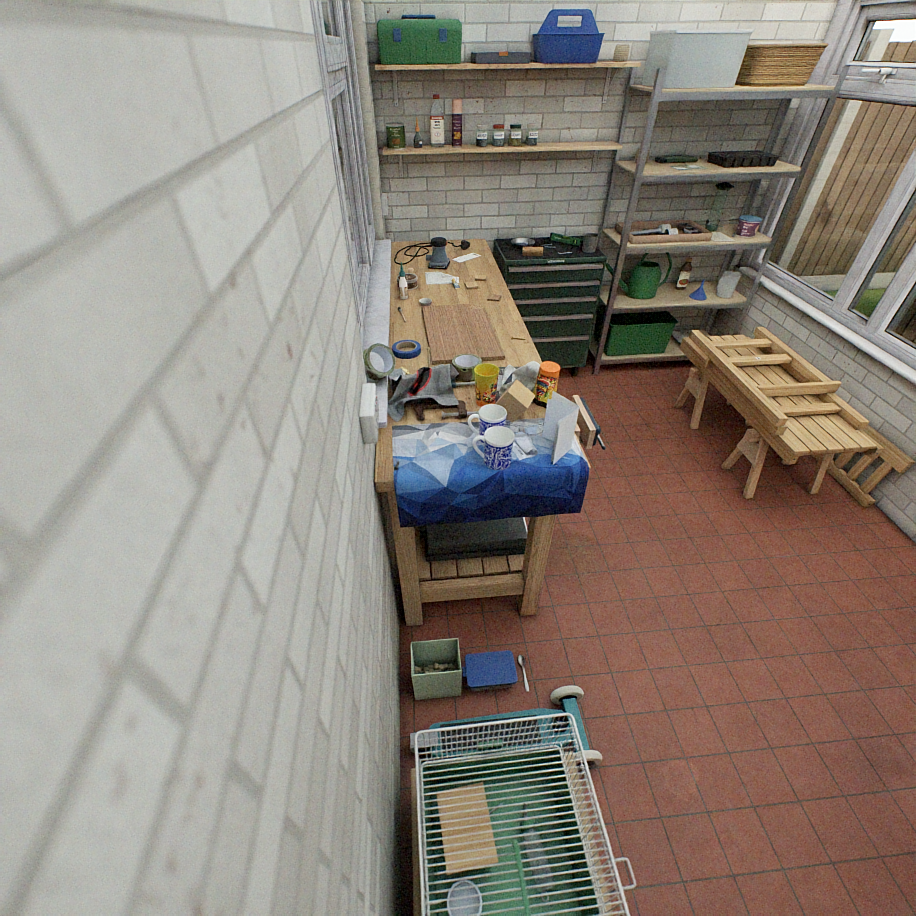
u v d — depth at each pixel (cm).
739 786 151.2
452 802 116.5
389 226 298.8
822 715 167.0
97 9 22.9
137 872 21.6
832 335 261.4
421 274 250.2
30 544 17.0
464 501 137.1
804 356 281.2
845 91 248.5
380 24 221.7
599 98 265.2
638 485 254.8
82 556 19.5
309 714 51.8
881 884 133.4
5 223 16.8
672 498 247.3
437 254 252.7
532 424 150.3
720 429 291.3
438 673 159.3
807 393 233.9
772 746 159.8
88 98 21.8
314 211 73.3
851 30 243.9
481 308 213.0
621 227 298.3
